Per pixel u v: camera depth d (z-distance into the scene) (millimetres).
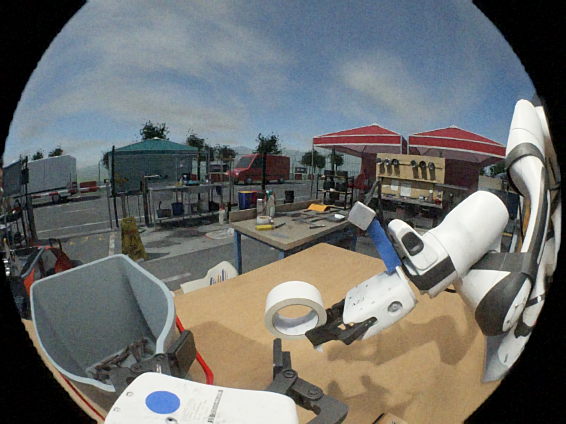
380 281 251
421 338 411
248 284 774
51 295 178
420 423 134
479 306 137
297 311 615
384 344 428
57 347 105
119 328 334
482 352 235
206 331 488
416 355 354
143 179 3742
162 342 173
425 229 3126
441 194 2930
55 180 5376
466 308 469
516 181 148
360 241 3482
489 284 134
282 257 1169
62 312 194
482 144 2864
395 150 8025
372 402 250
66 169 5843
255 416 58
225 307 614
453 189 659
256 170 15403
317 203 2303
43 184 4739
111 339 301
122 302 362
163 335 185
